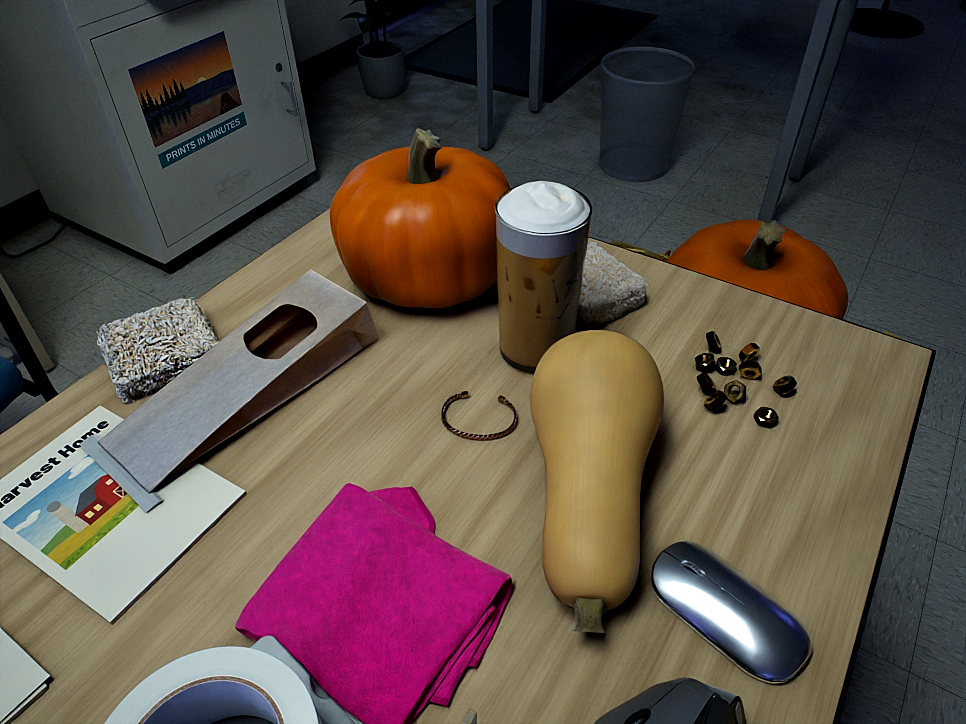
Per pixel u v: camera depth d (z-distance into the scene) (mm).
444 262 657
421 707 440
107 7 1595
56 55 1654
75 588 501
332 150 2585
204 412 593
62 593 503
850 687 1189
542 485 567
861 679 1198
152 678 374
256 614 464
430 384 650
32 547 526
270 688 369
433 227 643
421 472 577
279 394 629
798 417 616
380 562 492
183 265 2081
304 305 661
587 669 461
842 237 2149
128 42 1665
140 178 1823
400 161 711
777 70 3074
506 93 2927
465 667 457
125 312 1927
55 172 2019
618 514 474
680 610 480
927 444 1565
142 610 493
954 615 1278
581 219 558
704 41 3329
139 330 666
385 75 2820
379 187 667
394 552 499
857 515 543
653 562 516
